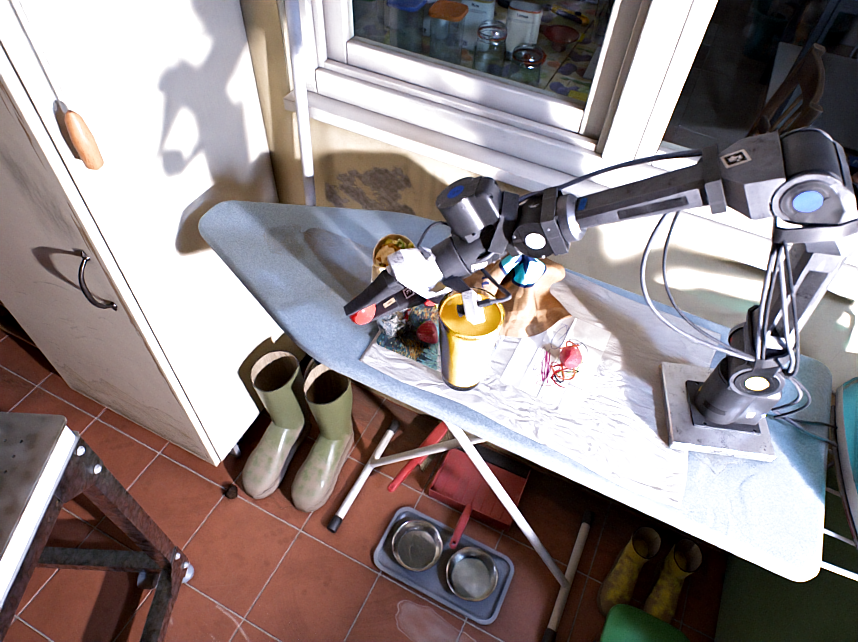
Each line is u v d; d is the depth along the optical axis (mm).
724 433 841
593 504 1696
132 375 1392
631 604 1530
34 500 870
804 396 906
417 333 923
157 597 1391
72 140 827
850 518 798
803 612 1074
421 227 1114
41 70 785
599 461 822
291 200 1401
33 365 1917
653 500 790
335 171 1262
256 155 1272
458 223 713
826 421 880
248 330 1514
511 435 843
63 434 932
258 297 996
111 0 838
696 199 603
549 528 1647
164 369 1264
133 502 1182
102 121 898
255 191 1318
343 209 1137
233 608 1486
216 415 1528
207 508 1644
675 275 1050
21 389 1859
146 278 1110
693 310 1086
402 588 1532
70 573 1522
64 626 1445
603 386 902
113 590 1501
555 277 982
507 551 1603
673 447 837
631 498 795
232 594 1506
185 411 1400
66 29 795
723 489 804
